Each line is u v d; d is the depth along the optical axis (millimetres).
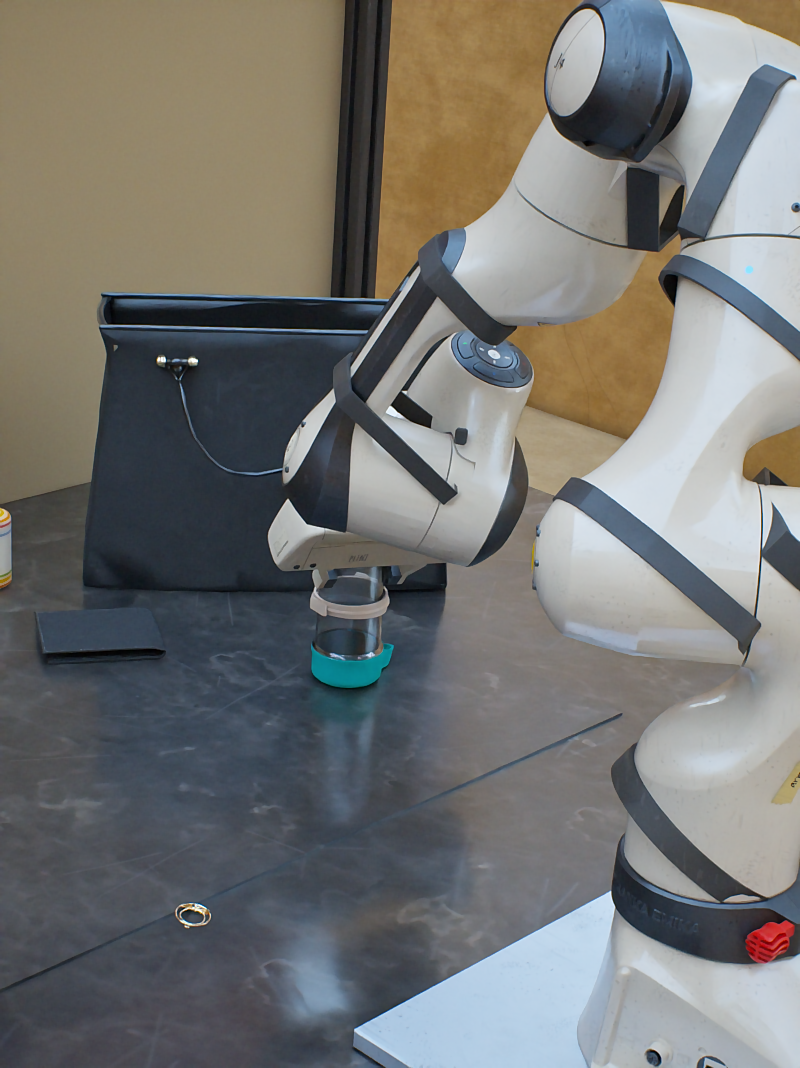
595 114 1257
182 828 1578
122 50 2155
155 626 1909
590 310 1443
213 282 2347
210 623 1948
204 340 1949
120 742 1706
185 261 2307
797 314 1176
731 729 1213
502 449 1550
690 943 1235
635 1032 1267
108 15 2129
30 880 1492
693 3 5043
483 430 1544
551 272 1416
